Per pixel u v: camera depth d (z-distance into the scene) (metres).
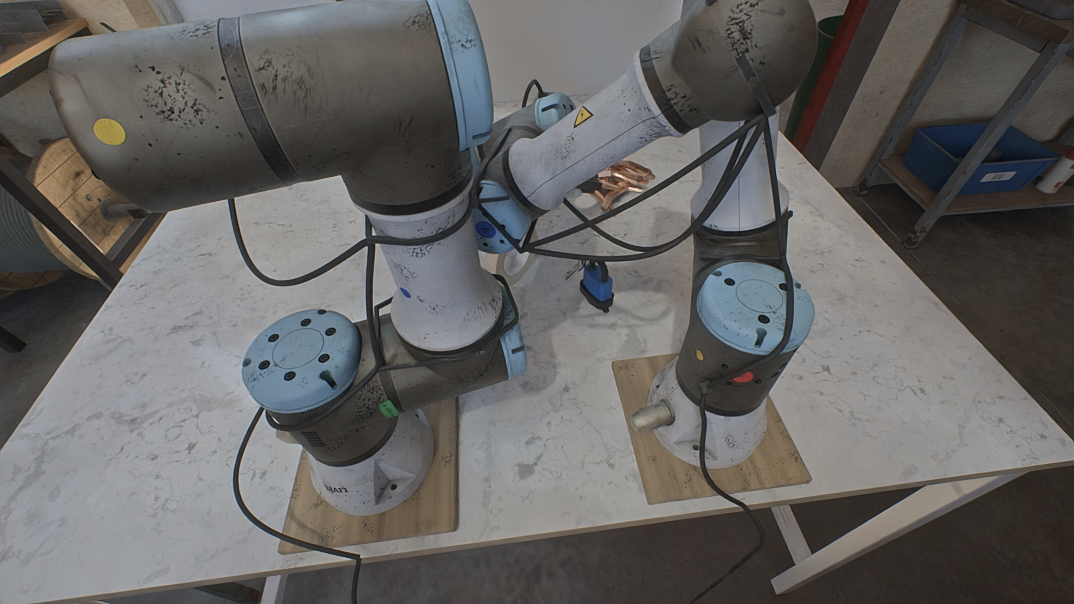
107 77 0.175
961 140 1.969
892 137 1.976
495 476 0.502
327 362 0.348
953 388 0.554
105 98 0.175
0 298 1.773
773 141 0.386
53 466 0.528
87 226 1.563
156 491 0.505
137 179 0.190
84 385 0.602
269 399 0.333
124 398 0.586
